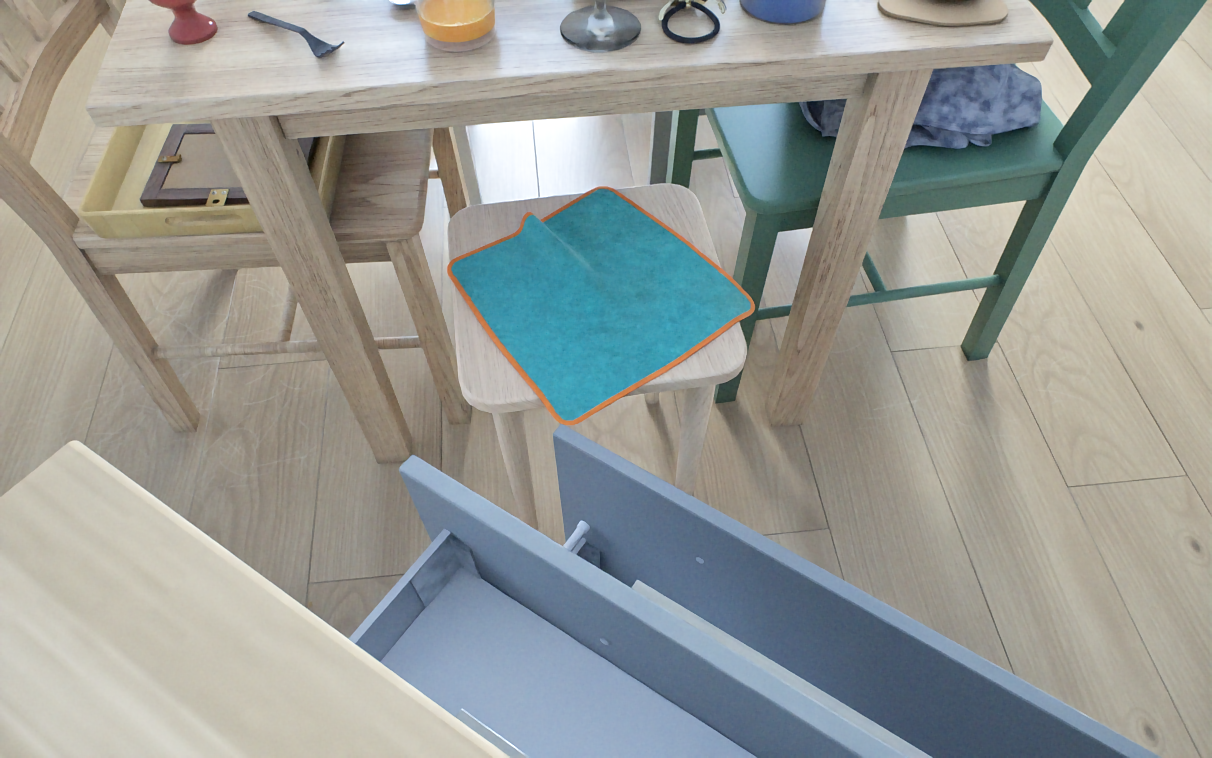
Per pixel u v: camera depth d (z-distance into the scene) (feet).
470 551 2.078
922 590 3.940
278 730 0.910
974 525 4.130
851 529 4.124
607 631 1.913
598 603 1.788
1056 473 4.295
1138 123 5.905
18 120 3.080
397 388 4.634
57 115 6.054
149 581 1.009
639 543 2.923
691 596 3.016
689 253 3.203
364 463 4.361
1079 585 3.948
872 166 2.957
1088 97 3.310
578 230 3.280
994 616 3.865
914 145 3.490
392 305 4.982
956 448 4.385
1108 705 3.635
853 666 2.650
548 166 5.686
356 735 0.906
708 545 2.601
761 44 2.311
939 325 4.863
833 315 3.676
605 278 3.132
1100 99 3.252
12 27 6.700
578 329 2.994
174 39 2.331
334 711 0.921
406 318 4.923
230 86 2.221
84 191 3.402
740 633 3.009
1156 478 4.277
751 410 4.532
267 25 2.385
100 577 1.013
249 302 5.006
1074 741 2.188
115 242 3.272
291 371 4.706
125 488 1.083
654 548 2.877
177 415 4.336
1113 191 5.506
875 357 4.732
